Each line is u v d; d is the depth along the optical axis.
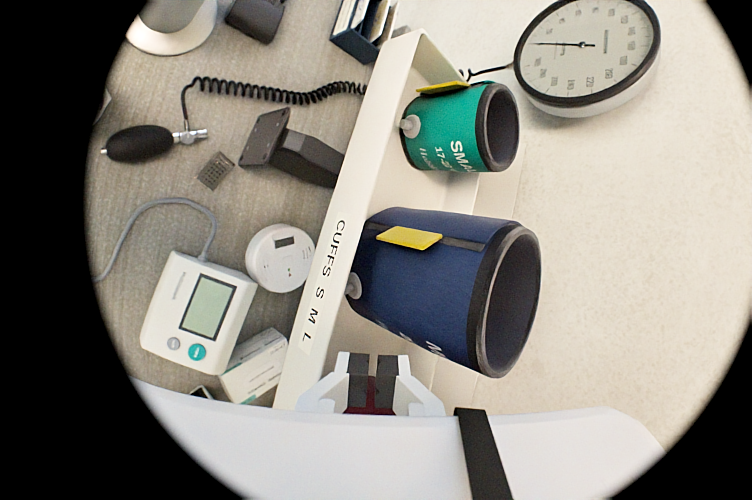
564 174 0.348
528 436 0.088
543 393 0.291
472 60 0.493
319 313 0.201
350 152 0.236
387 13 0.560
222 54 0.404
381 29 0.507
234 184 0.439
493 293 0.263
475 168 0.259
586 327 0.288
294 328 0.213
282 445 0.074
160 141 0.330
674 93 0.297
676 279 0.253
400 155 0.286
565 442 0.086
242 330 0.461
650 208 0.284
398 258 0.210
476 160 0.247
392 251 0.216
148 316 0.340
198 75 0.383
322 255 0.218
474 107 0.232
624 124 0.322
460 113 0.240
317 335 0.196
